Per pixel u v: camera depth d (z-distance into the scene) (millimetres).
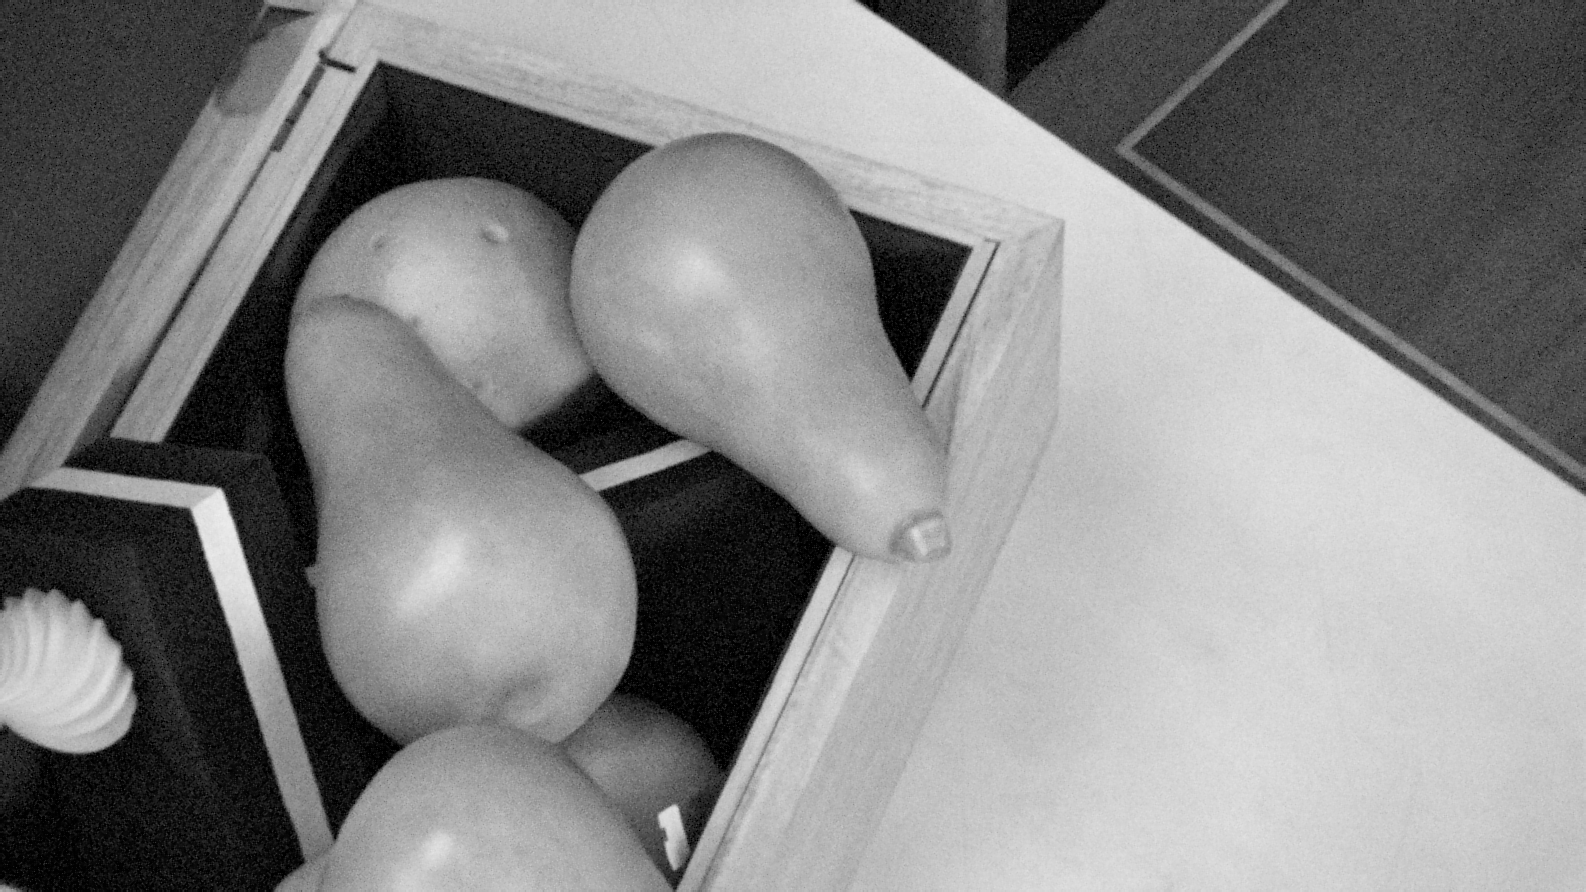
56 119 991
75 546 936
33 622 931
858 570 981
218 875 958
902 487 954
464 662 931
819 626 974
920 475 956
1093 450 1096
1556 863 1033
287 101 1048
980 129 1148
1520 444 1553
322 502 966
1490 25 1649
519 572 931
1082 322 1116
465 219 1031
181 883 968
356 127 1056
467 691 935
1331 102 1633
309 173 1042
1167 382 1106
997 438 1033
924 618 1018
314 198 1045
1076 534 1083
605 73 1160
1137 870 1035
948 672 1064
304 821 966
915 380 1007
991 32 1389
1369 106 1631
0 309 985
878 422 960
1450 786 1044
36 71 980
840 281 987
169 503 940
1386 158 1619
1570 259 1594
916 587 998
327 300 1013
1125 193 1136
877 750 1013
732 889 941
